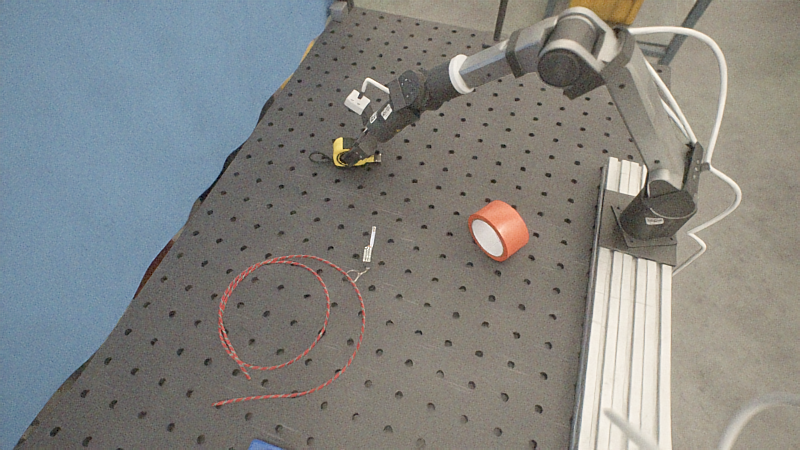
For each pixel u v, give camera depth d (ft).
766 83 7.013
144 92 2.207
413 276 2.529
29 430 2.786
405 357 2.283
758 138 6.422
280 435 2.100
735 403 4.532
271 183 2.911
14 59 1.650
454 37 3.710
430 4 8.364
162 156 2.459
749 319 4.991
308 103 3.313
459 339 2.329
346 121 3.209
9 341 1.919
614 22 6.692
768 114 6.664
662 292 2.315
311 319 2.402
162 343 2.348
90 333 2.256
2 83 1.651
